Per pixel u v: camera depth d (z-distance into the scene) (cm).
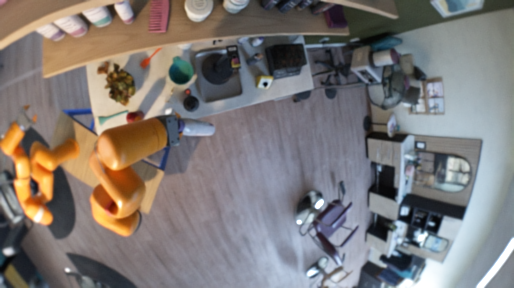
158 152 150.2
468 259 109.3
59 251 61.1
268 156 207.8
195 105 67.1
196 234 159.6
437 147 205.8
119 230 30.0
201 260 157.3
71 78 106.7
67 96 104.1
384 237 280.2
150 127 29.9
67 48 31.3
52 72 28.5
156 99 80.5
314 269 239.8
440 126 201.4
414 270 215.6
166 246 140.6
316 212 217.4
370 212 313.3
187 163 163.4
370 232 311.3
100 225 106.8
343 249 284.7
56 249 59.1
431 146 215.4
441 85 191.6
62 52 30.4
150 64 79.2
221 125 182.7
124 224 31.4
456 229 137.2
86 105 115.6
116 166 21.2
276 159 212.9
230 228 179.5
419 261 210.6
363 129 302.6
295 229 224.5
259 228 197.4
